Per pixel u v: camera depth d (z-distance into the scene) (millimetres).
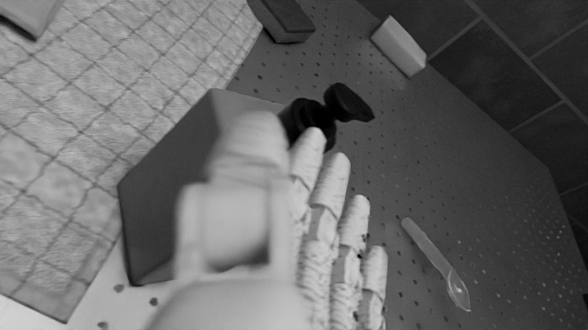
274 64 522
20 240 255
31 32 314
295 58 560
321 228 149
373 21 798
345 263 156
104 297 273
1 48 307
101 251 281
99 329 273
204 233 54
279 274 51
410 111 705
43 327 244
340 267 156
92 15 374
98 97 337
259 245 54
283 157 68
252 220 54
